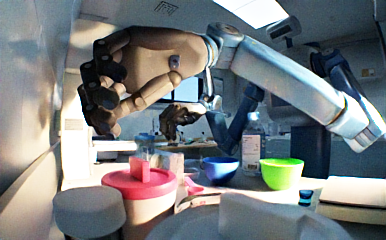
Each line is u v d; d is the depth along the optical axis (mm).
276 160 451
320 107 296
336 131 310
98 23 365
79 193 120
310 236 66
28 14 111
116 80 164
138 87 263
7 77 99
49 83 336
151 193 166
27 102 173
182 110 591
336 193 222
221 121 855
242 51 308
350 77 419
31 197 125
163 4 1894
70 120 359
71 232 86
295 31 763
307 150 887
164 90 271
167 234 79
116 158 809
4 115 99
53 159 327
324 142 801
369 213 146
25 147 165
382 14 573
